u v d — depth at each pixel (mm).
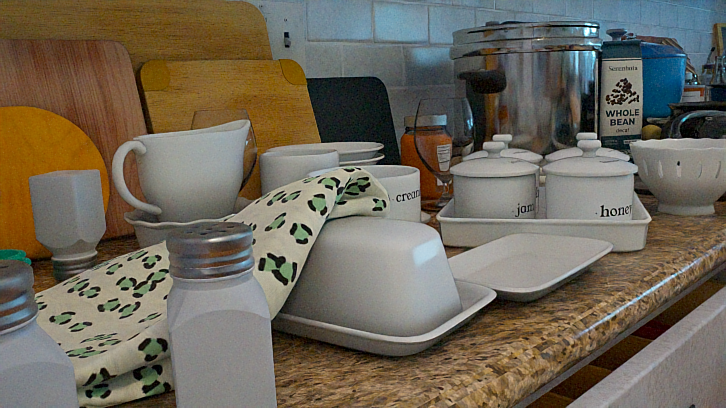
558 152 718
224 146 647
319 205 424
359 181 467
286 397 342
